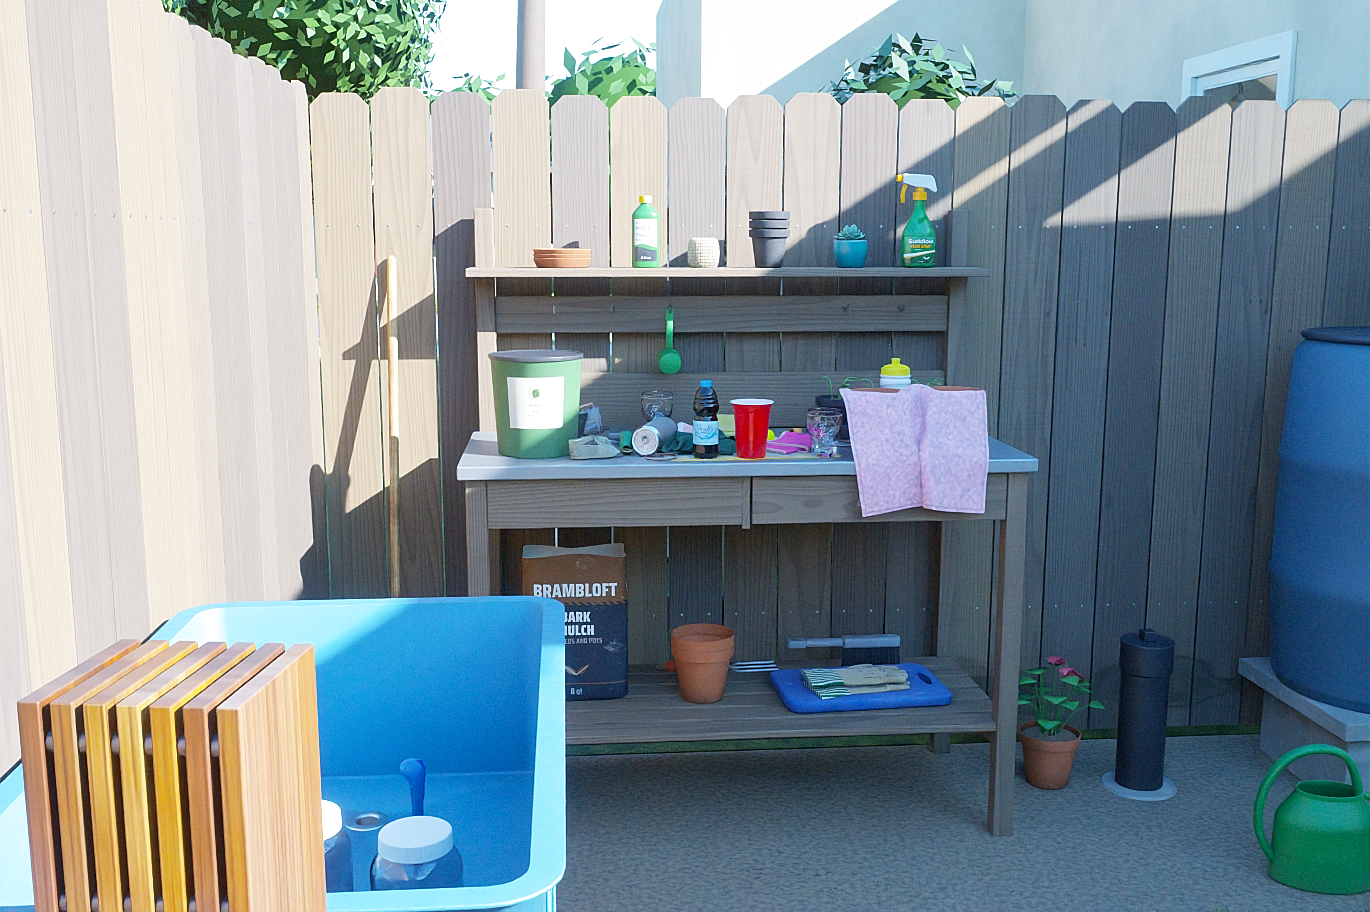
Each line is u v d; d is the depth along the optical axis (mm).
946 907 2710
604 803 3206
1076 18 7323
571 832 3050
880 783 3326
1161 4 6285
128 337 1838
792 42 8023
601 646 3113
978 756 3500
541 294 3286
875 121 3285
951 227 3287
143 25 1923
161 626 1969
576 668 3116
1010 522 2906
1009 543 2914
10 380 1445
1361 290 3469
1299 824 2768
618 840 3009
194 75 2186
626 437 2955
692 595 3452
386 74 9705
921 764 3446
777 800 3225
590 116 3224
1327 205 3422
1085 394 3452
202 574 2198
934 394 2897
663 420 2977
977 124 3308
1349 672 3133
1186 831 3059
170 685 866
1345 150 3402
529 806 1961
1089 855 2939
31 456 1499
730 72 8021
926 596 3508
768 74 8042
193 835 834
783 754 3512
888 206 3324
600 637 3108
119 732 827
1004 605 2937
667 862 2904
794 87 8069
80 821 840
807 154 3284
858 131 3286
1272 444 3520
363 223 3220
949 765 3440
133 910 847
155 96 1975
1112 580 3546
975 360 3411
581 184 3249
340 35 9053
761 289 3331
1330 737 3216
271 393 2727
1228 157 3387
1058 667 3575
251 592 2531
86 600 1664
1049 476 3487
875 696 3090
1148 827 3079
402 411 3305
